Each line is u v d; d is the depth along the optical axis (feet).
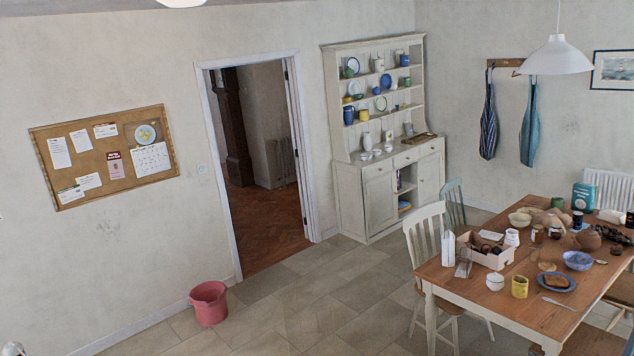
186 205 11.519
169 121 10.782
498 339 9.659
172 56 10.521
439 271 8.178
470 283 7.708
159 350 10.527
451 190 17.066
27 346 9.664
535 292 7.268
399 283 12.140
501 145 14.805
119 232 10.505
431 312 8.508
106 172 10.008
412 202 16.174
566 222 9.314
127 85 9.978
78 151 9.540
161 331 11.226
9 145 8.737
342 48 13.095
